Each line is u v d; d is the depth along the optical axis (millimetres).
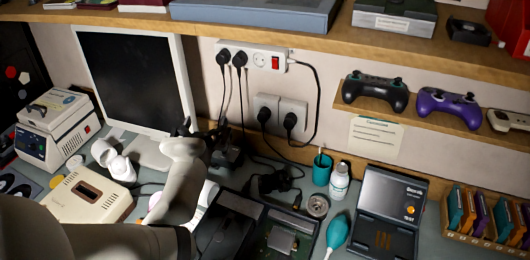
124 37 743
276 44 445
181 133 662
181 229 421
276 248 677
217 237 688
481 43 381
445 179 748
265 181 850
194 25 488
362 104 642
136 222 756
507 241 629
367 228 713
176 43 698
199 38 853
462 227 671
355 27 441
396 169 786
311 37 416
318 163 824
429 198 786
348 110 643
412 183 700
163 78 775
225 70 880
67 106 956
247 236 698
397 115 606
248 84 872
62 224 248
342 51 408
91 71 872
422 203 688
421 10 395
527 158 635
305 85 794
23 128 933
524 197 690
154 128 913
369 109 627
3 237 119
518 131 543
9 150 1021
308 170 898
